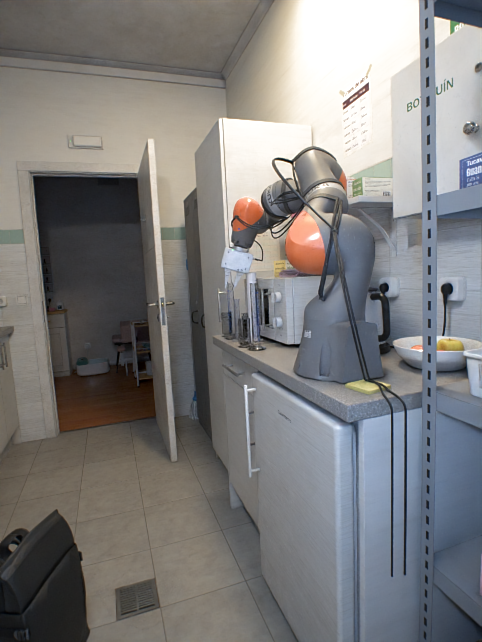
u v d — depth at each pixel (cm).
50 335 486.6
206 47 278.3
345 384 94.5
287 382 109.8
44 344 292.6
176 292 323.6
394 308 153.0
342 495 89.6
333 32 174.3
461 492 95.9
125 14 237.7
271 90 240.1
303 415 102.0
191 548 169.3
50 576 108.7
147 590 146.9
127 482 228.2
